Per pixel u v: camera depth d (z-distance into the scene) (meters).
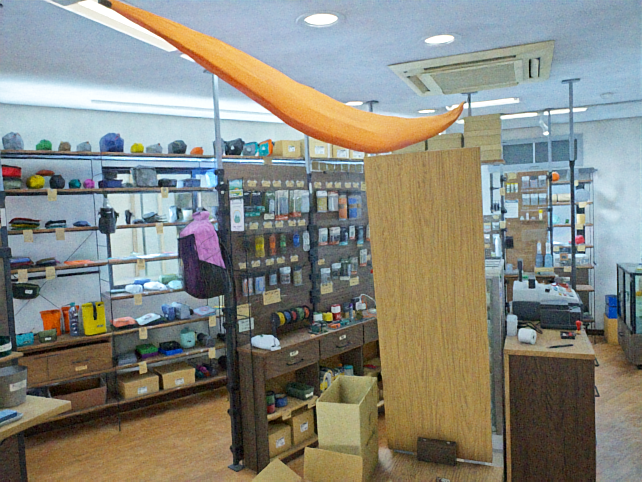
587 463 2.239
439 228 1.378
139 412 4.253
